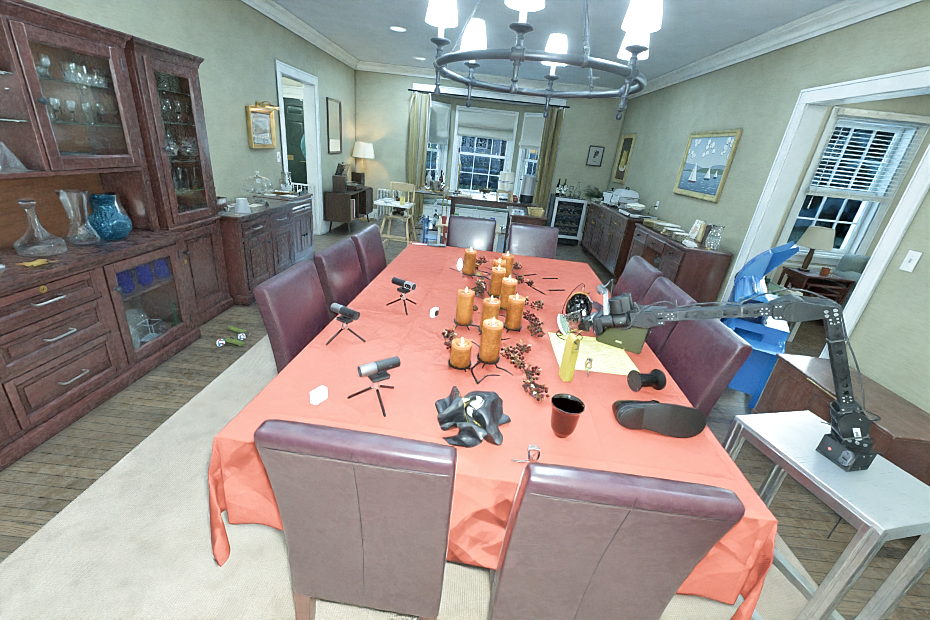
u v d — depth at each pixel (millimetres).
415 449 770
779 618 1502
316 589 1057
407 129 7393
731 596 1055
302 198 4634
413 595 1025
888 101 4239
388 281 2320
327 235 6323
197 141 2920
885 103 4247
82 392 2103
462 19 4052
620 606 949
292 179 7854
